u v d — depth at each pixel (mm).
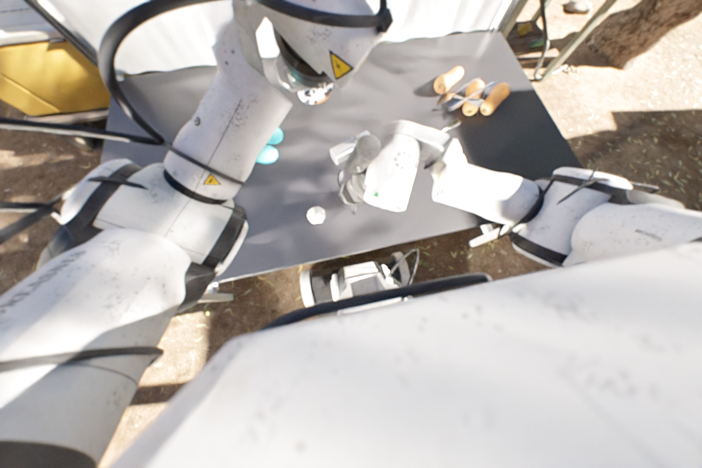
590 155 1643
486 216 335
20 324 110
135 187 193
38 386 99
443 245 1402
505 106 815
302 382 51
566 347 51
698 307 56
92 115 1322
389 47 895
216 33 169
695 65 1974
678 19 1630
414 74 853
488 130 779
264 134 219
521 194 302
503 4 869
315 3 168
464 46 908
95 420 109
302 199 679
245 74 182
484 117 796
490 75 861
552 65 1737
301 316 133
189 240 213
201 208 225
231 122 197
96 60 734
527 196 302
